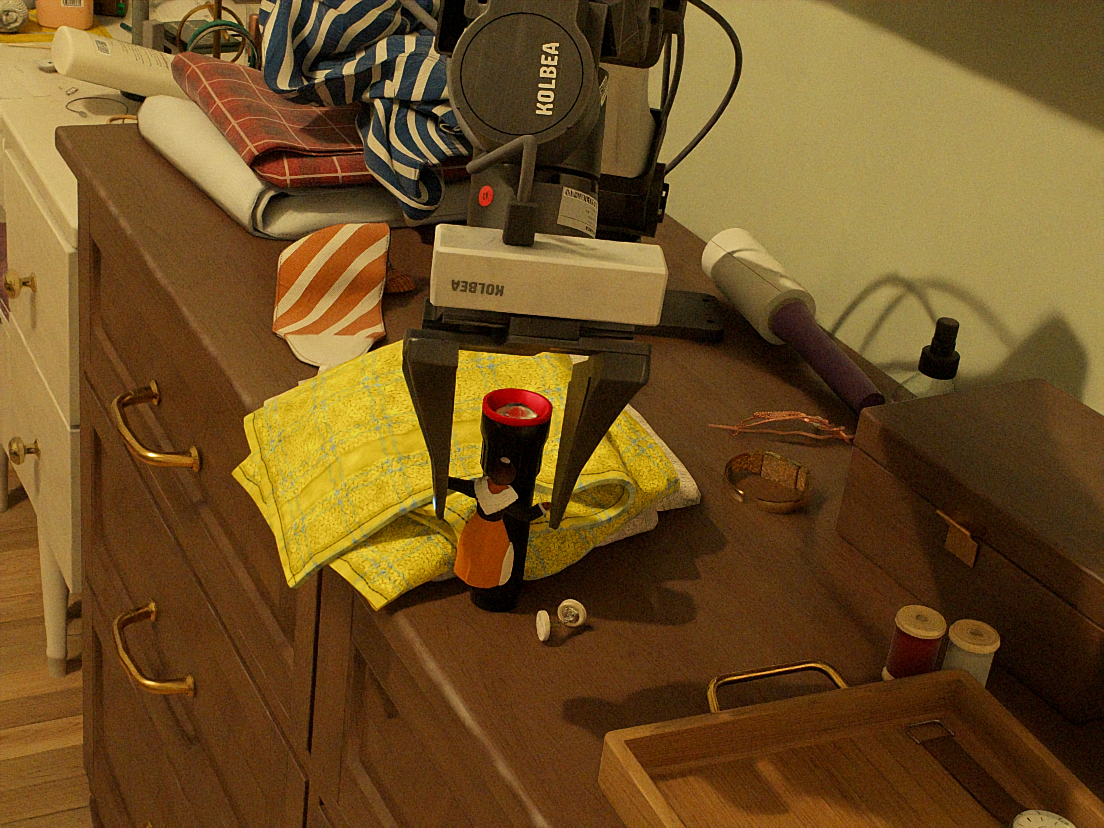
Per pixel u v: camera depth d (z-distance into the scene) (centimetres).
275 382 116.3
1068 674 91.4
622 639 93.9
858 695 86.7
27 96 196.7
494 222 74.2
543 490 96.6
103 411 159.6
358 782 107.5
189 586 138.5
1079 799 81.6
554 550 97.1
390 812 104.6
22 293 191.7
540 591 97.2
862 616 98.8
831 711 86.4
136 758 164.4
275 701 121.4
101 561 168.1
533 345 72.3
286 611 117.4
